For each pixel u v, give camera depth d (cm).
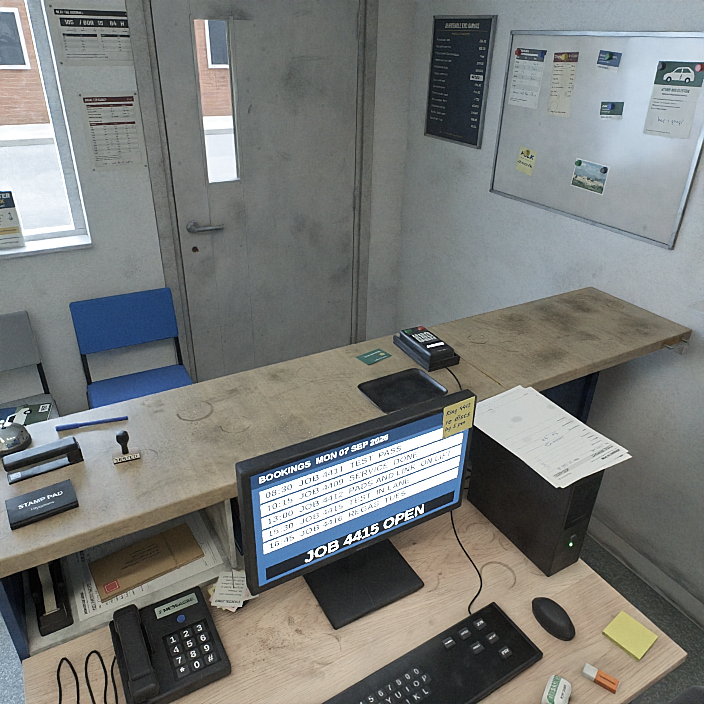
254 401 137.6
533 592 124.3
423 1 251.9
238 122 240.6
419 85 266.7
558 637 114.5
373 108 266.6
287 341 300.6
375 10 247.5
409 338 158.6
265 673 107.3
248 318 283.3
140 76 214.6
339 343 318.4
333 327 311.6
